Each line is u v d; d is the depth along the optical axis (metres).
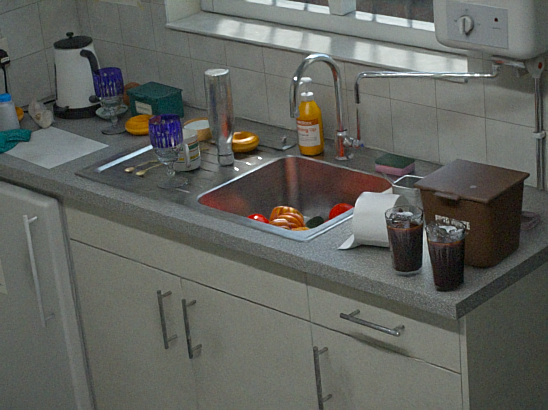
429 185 3.236
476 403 3.229
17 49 4.524
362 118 3.956
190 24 4.338
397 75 3.525
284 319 3.549
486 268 3.232
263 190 3.940
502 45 3.287
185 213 3.679
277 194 3.981
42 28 4.577
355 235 3.358
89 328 4.170
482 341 3.194
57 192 3.987
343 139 3.876
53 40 4.618
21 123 4.441
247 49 4.177
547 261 3.322
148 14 4.428
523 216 3.467
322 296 3.422
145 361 4.030
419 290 3.165
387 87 3.853
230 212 3.863
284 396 3.654
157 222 3.718
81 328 4.207
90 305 4.125
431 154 3.828
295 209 3.879
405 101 3.826
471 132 3.707
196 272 3.728
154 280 3.867
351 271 3.283
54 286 4.107
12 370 4.440
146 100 4.303
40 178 4.021
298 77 3.706
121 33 4.550
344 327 3.407
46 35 4.594
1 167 4.140
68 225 4.061
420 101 3.790
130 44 4.538
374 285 3.242
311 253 3.391
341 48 3.976
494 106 3.626
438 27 3.401
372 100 3.907
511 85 3.567
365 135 3.970
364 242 3.369
